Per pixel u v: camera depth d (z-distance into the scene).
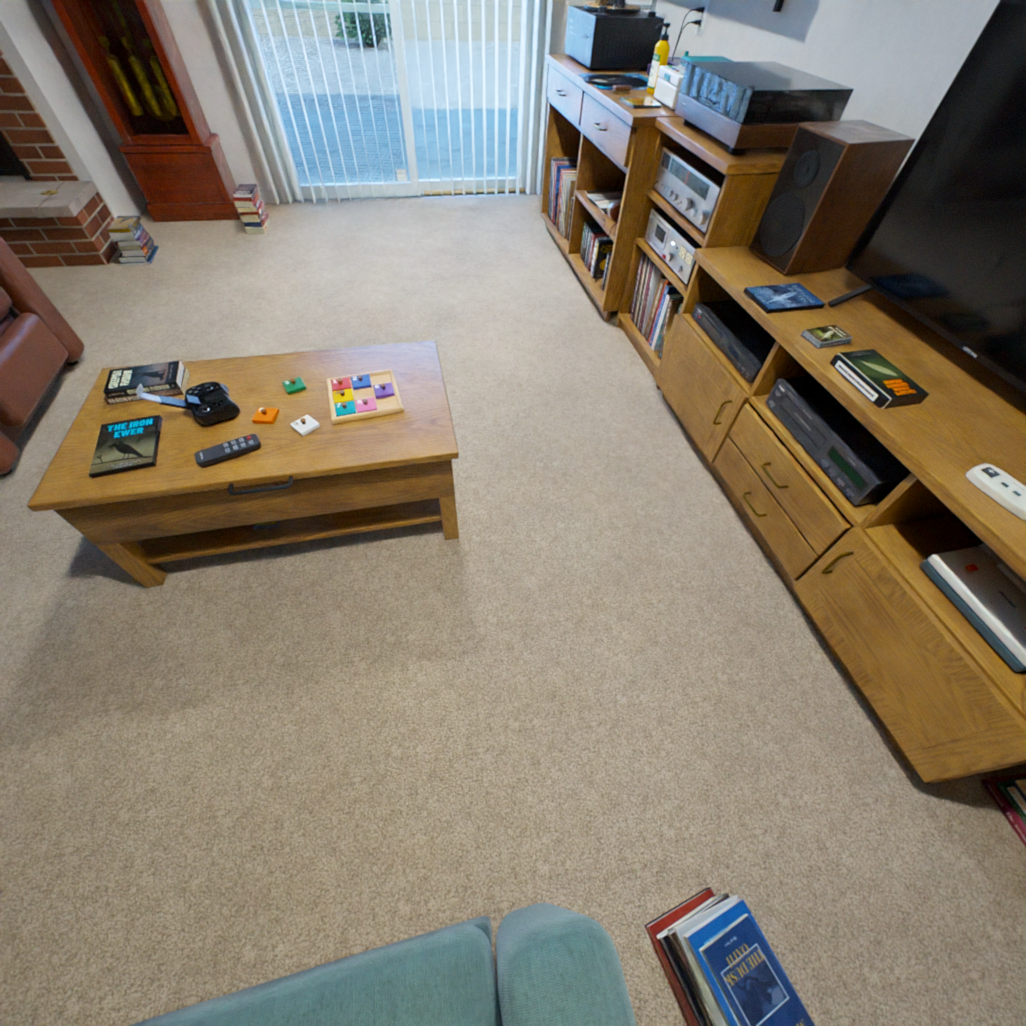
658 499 1.730
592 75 2.254
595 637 1.381
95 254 2.629
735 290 1.479
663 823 1.099
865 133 1.329
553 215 3.062
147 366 1.356
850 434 1.254
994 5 1.187
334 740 1.183
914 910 1.022
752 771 1.175
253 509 1.271
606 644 1.369
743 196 1.566
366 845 1.053
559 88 2.527
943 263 1.201
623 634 1.391
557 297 2.658
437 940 0.650
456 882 1.018
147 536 1.264
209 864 1.024
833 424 1.278
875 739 1.235
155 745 1.163
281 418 1.302
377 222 3.214
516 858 1.048
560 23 2.970
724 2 2.047
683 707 1.266
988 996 0.946
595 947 0.511
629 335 2.392
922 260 1.247
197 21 2.653
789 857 1.069
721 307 1.736
